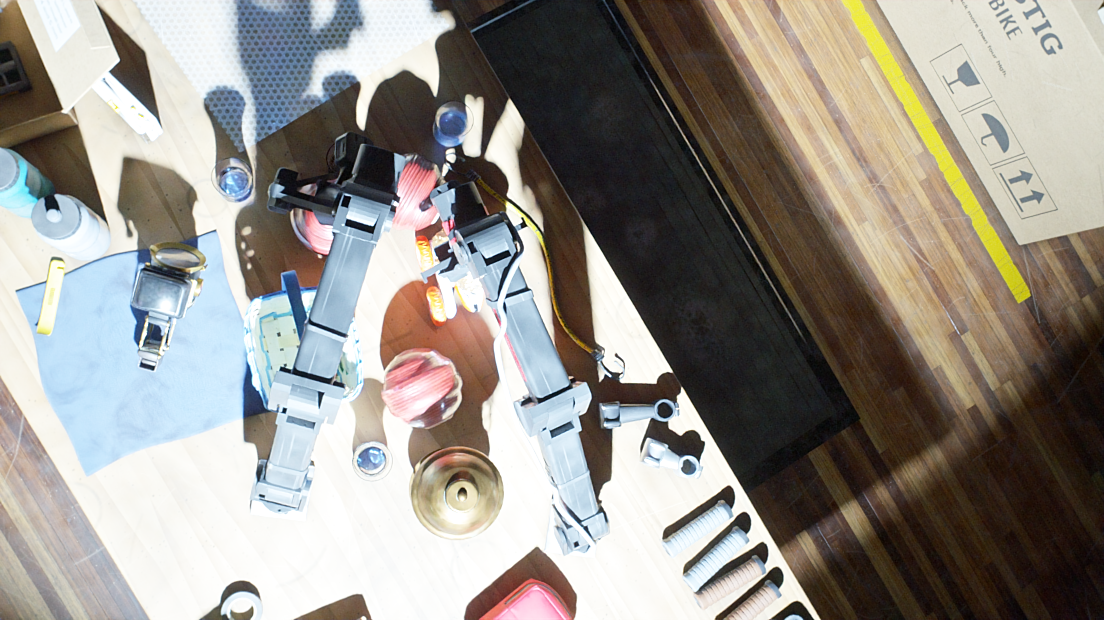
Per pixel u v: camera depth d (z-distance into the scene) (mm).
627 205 2840
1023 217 2976
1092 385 3065
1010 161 2900
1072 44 2500
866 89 3006
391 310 1849
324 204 1541
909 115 3024
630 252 2831
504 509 1858
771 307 2893
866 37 3019
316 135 1850
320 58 1862
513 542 1856
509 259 1504
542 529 1868
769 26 2965
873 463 2917
